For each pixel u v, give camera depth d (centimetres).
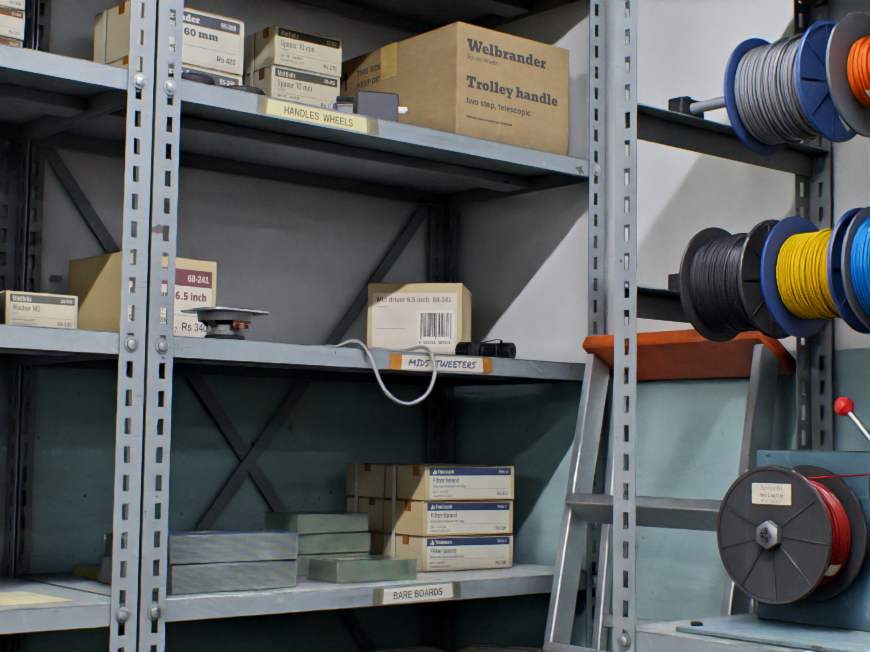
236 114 218.6
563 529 235.9
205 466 248.8
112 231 239.7
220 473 250.7
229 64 229.2
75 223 235.4
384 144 239.0
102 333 188.4
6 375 224.9
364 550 238.5
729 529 183.8
